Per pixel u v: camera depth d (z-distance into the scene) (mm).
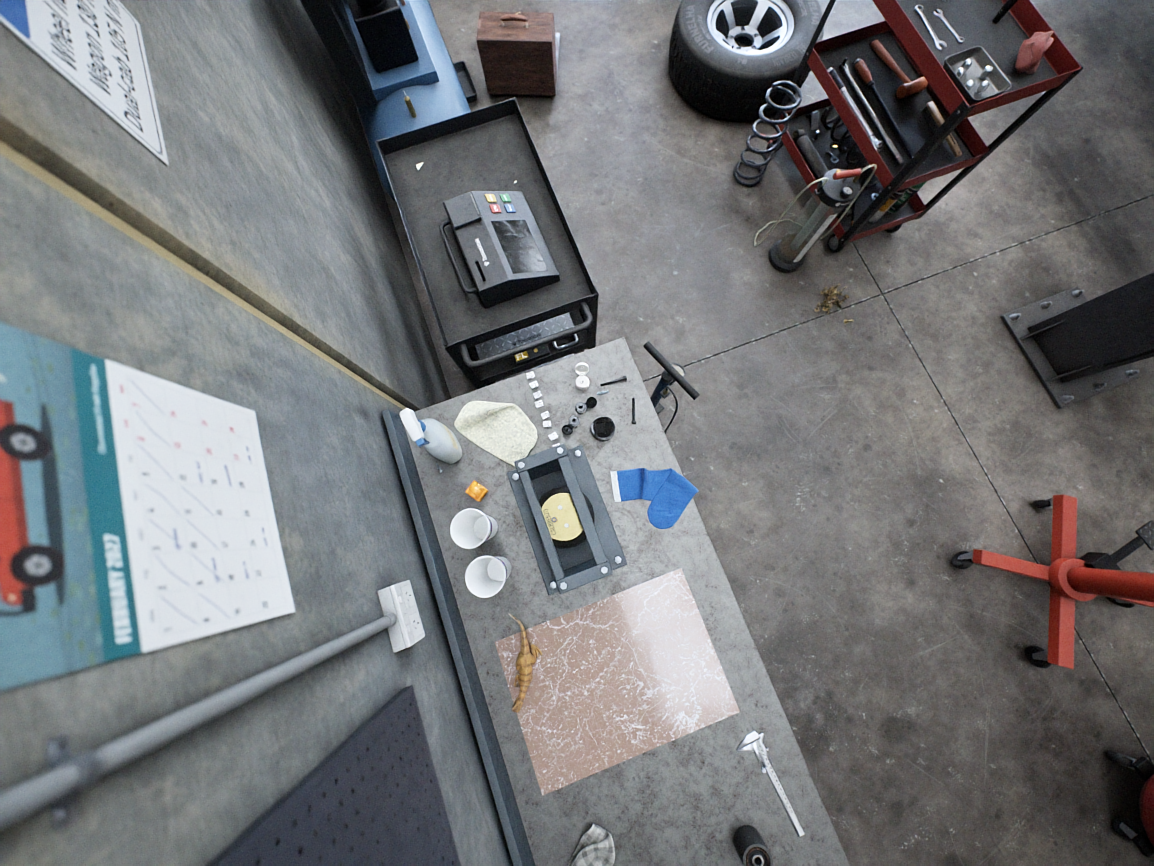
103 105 564
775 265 2254
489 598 1094
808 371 2154
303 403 784
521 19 2192
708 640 1067
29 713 296
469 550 1119
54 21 534
